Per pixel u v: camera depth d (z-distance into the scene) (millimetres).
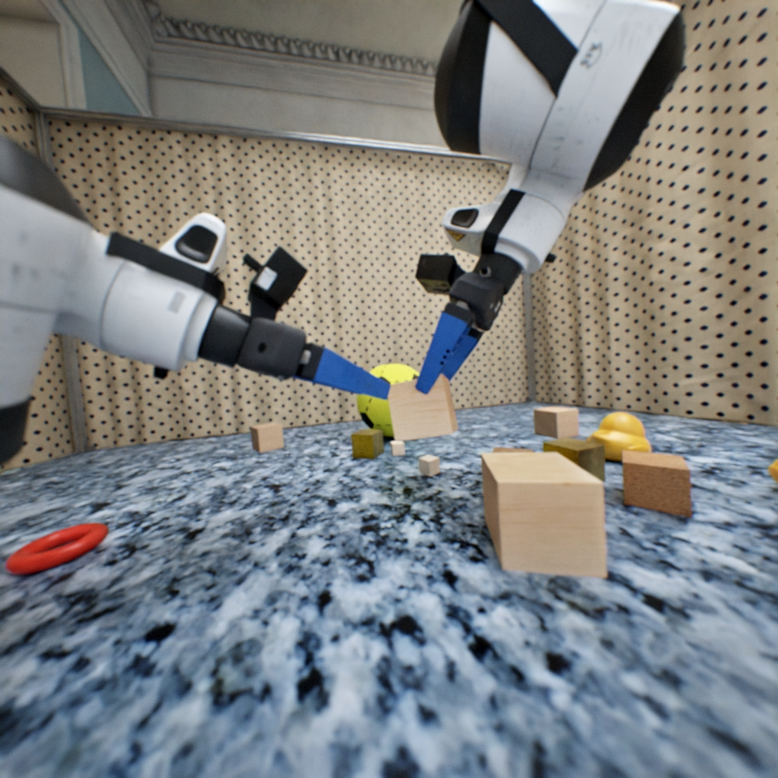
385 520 303
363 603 194
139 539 302
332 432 824
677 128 652
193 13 1298
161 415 886
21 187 110
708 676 135
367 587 209
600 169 226
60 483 525
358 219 997
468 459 485
